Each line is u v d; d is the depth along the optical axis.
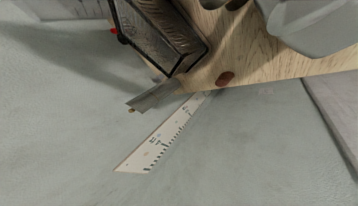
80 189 0.221
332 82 0.417
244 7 0.095
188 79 0.257
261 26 0.100
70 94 0.198
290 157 0.245
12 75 0.151
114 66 0.253
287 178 0.216
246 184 0.240
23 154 0.163
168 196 0.301
